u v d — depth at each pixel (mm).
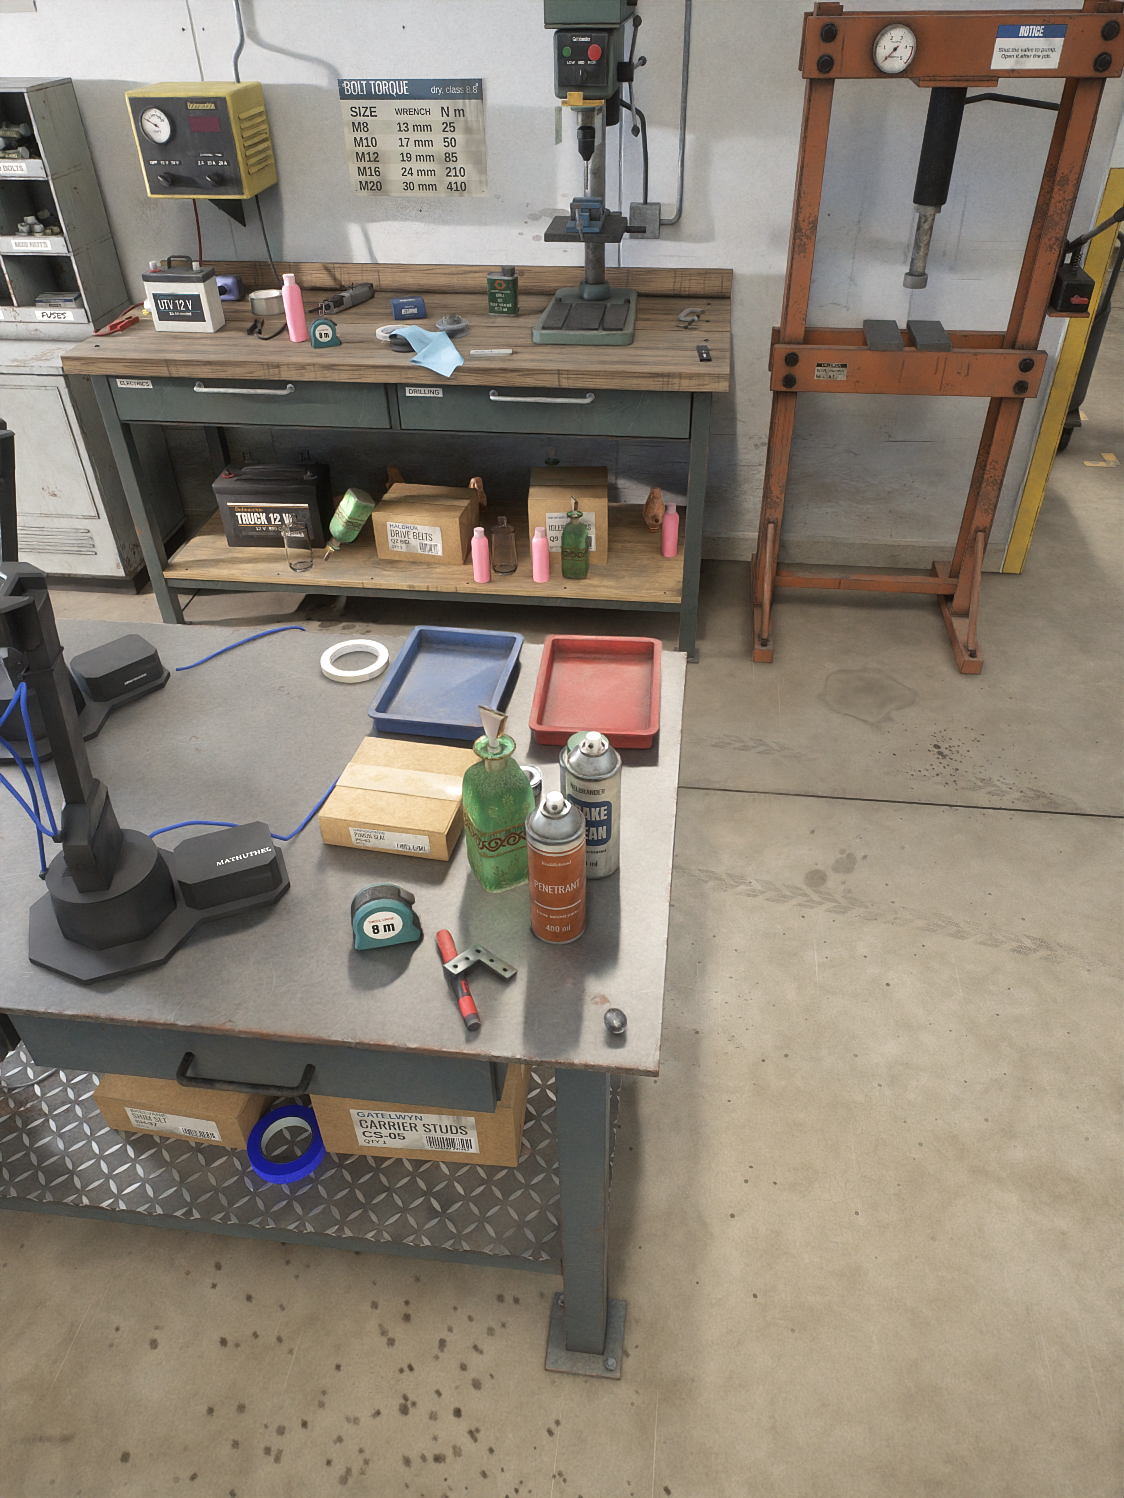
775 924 2377
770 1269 1768
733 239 3120
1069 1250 1785
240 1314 1723
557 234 2700
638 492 3652
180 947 1220
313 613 3495
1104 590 3536
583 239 2649
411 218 3195
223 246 3315
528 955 1202
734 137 2958
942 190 2631
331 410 2876
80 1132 1656
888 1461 1545
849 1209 1848
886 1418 1589
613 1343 1672
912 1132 1964
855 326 3227
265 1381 1643
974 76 2426
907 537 3630
